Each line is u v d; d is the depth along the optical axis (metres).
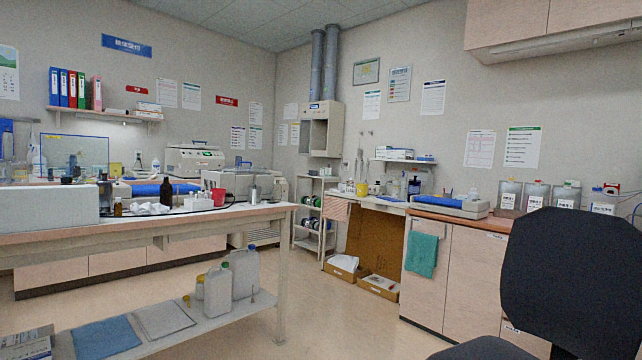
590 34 1.562
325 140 3.422
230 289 1.621
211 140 3.556
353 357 1.683
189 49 3.274
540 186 1.796
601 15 1.473
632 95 1.704
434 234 1.918
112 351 1.259
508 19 1.755
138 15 2.905
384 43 2.867
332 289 2.525
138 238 1.178
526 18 1.692
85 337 1.341
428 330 1.967
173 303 1.672
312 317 2.073
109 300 2.142
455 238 1.824
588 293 0.950
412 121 2.676
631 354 0.847
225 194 1.527
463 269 1.794
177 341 1.367
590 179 1.839
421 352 1.762
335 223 3.339
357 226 3.032
